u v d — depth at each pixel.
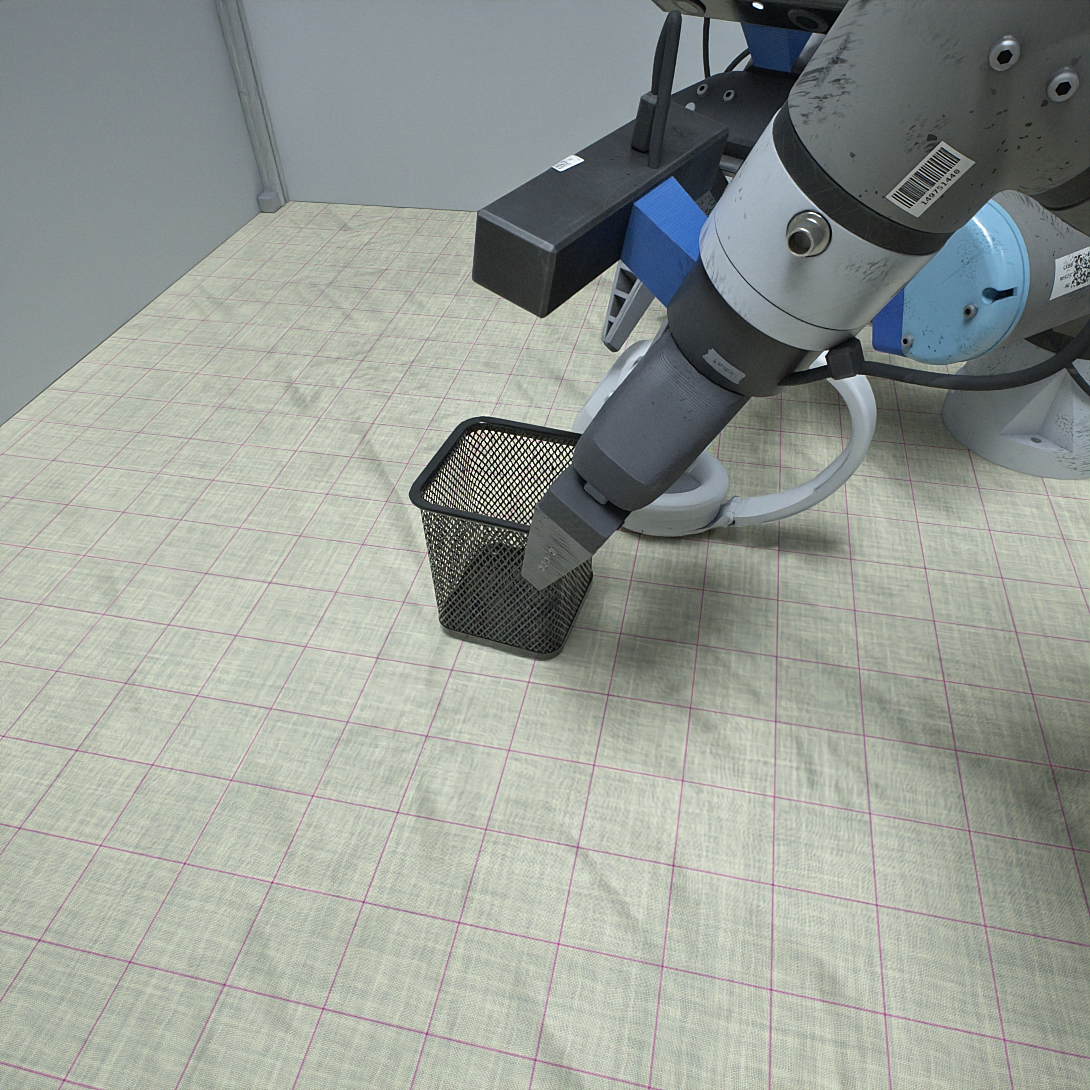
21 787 0.405
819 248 0.227
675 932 0.345
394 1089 0.306
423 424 0.626
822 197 0.219
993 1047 0.311
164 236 0.795
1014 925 0.344
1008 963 0.333
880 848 0.370
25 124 0.626
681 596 0.487
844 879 0.360
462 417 0.631
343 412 0.641
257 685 0.447
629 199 0.268
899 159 0.203
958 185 0.206
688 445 0.276
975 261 0.409
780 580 0.495
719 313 0.263
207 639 0.472
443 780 0.401
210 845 0.380
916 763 0.401
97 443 0.619
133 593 0.501
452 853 0.374
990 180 0.207
